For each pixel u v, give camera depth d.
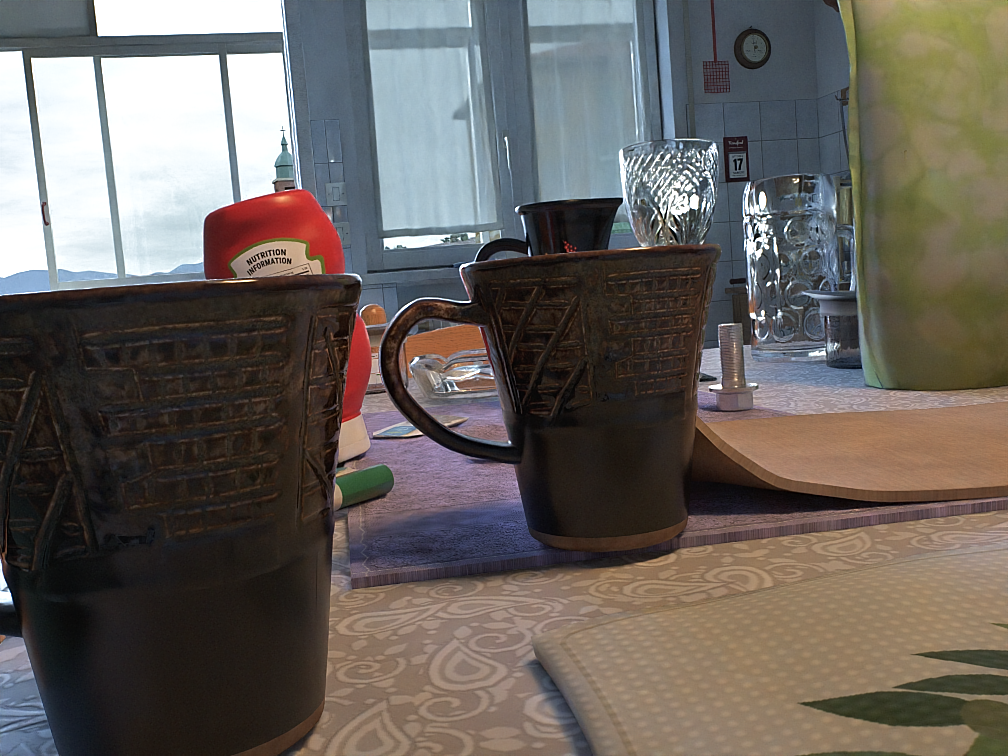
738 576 0.307
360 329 0.559
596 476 0.322
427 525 0.391
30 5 4.916
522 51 3.700
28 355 0.171
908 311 0.680
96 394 0.174
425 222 3.643
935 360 0.679
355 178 3.493
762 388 0.779
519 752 0.203
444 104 3.636
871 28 0.660
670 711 0.199
